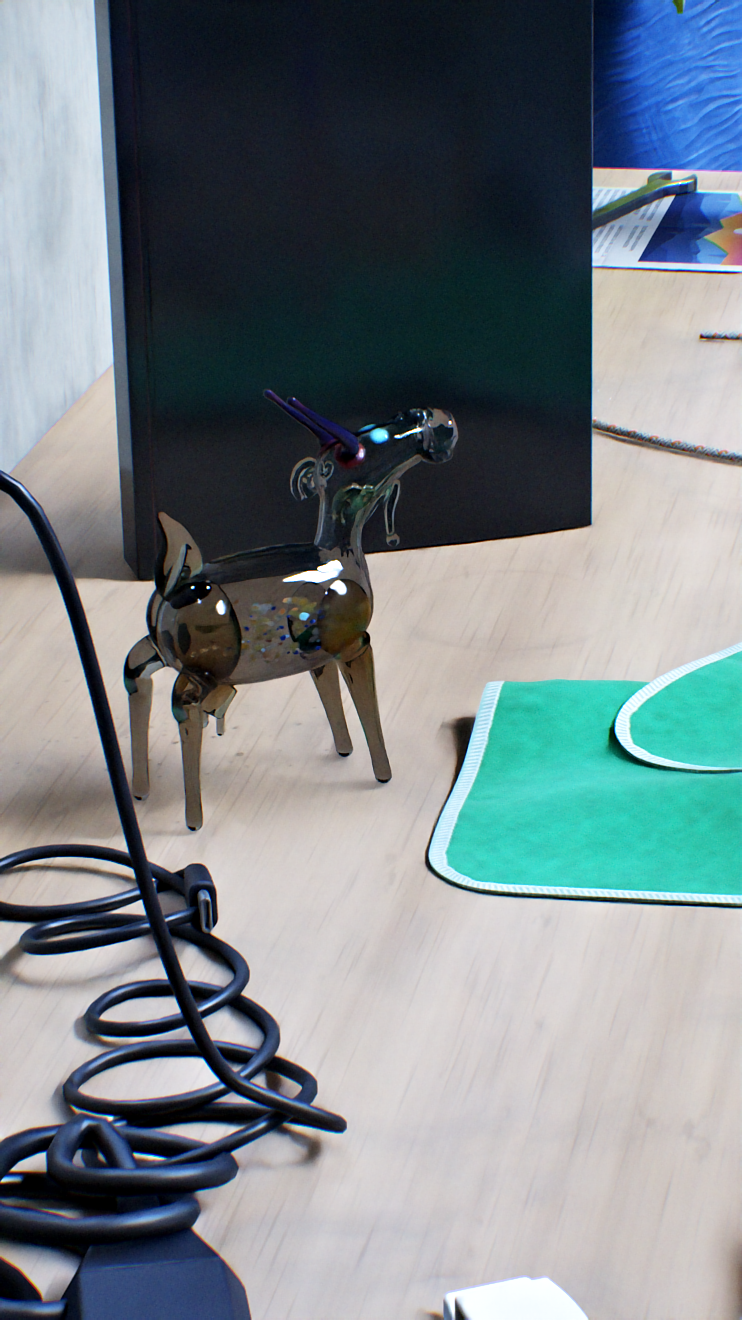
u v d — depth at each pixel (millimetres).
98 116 1156
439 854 793
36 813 823
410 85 942
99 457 1081
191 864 765
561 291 978
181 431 960
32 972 743
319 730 868
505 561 983
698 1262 627
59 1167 635
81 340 1150
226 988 718
